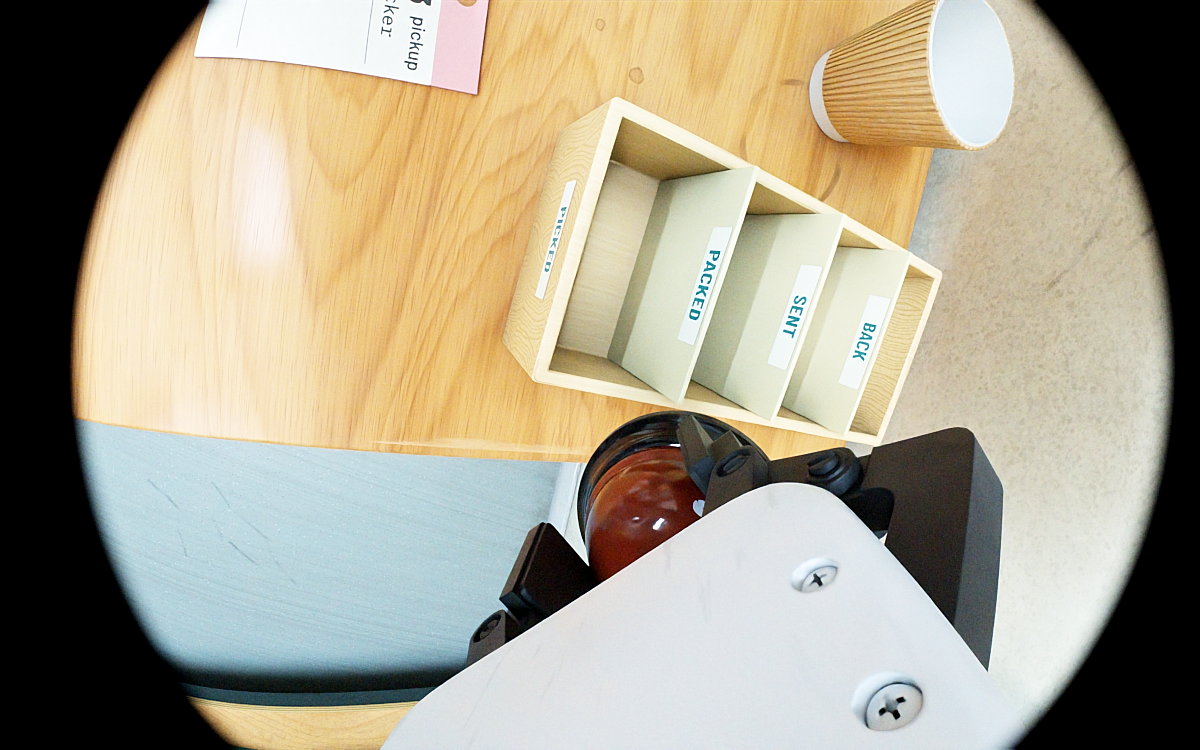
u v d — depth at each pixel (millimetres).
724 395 305
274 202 231
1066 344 313
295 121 225
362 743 939
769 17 312
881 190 394
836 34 337
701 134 316
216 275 228
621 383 249
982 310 374
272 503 933
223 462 875
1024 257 347
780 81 329
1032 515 318
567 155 251
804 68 334
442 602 1151
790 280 274
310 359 258
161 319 221
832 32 335
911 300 338
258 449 898
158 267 215
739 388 294
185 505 860
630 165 290
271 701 864
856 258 312
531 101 269
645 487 151
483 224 277
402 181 254
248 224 228
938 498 68
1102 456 281
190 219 216
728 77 313
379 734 951
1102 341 290
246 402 249
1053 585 294
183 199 212
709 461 114
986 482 70
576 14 265
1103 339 290
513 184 278
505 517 1160
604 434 347
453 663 1211
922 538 64
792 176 354
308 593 1009
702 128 315
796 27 323
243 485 901
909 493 73
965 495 65
